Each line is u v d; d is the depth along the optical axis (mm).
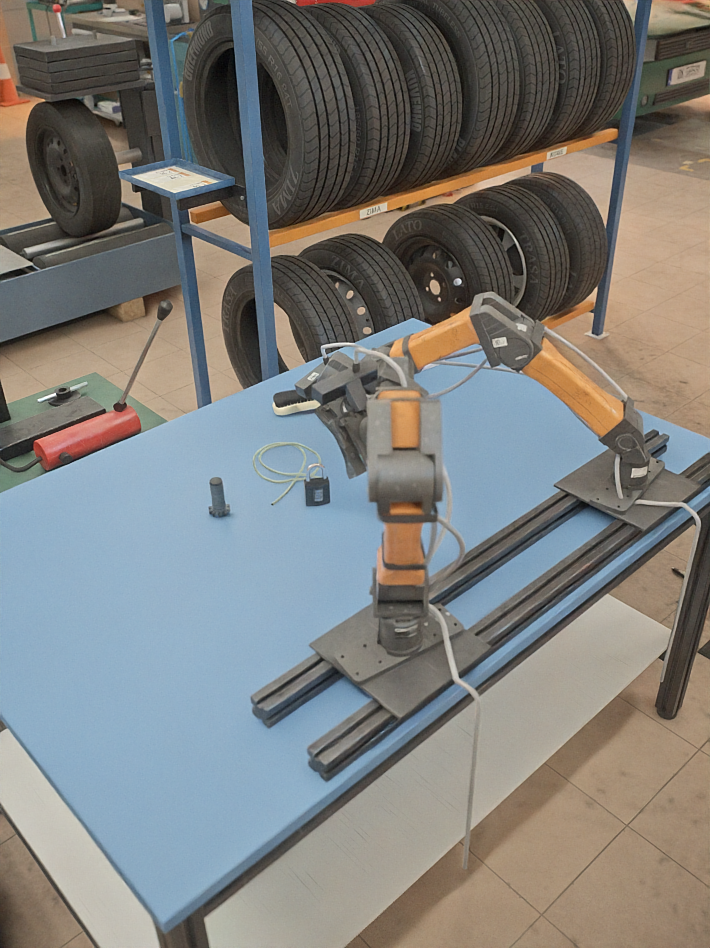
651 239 5117
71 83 3866
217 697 1340
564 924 1826
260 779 1217
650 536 1637
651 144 6830
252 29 2280
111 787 1212
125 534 1675
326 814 1238
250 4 2249
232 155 2959
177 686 1360
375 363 1487
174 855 1126
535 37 2965
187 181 2551
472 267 3279
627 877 1907
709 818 2020
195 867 1112
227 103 2921
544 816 2034
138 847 1136
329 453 1893
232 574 1574
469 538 1643
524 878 1910
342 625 1395
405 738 1286
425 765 1872
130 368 3921
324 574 1568
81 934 1830
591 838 1985
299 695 1304
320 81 2423
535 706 1997
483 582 1542
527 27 2946
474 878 1913
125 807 1185
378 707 1270
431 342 1608
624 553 1598
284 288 2867
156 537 1666
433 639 1352
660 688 2225
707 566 1972
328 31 2564
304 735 1278
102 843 1142
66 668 1395
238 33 2274
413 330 2386
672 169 6266
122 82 4022
